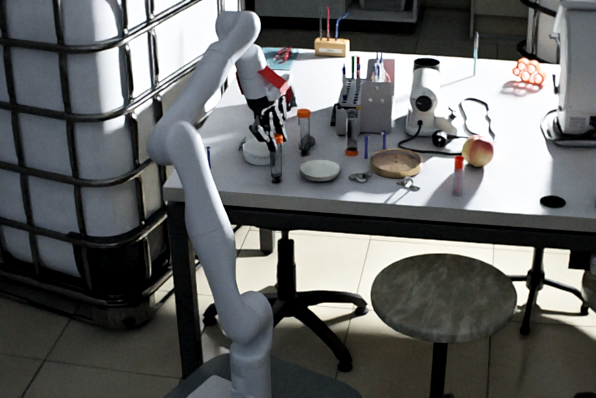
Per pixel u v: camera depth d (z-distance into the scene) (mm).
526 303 3189
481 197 2378
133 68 2967
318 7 5746
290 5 5771
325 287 3447
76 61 2841
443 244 3688
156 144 2103
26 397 2912
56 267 3262
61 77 2849
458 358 3073
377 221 2390
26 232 3230
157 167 3204
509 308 2396
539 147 2621
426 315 2382
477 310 2395
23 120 3021
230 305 2184
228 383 2490
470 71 3119
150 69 3056
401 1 5795
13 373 3016
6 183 3173
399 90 2981
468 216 2335
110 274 3174
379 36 5766
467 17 6085
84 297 3191
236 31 2193
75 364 3068
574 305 3311
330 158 2576
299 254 3643
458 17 6083
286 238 3049
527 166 2522
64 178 3002
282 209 2445
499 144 2640
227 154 2607
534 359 3054
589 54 2523
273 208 2420
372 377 3001
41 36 2848
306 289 3438
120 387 2965
